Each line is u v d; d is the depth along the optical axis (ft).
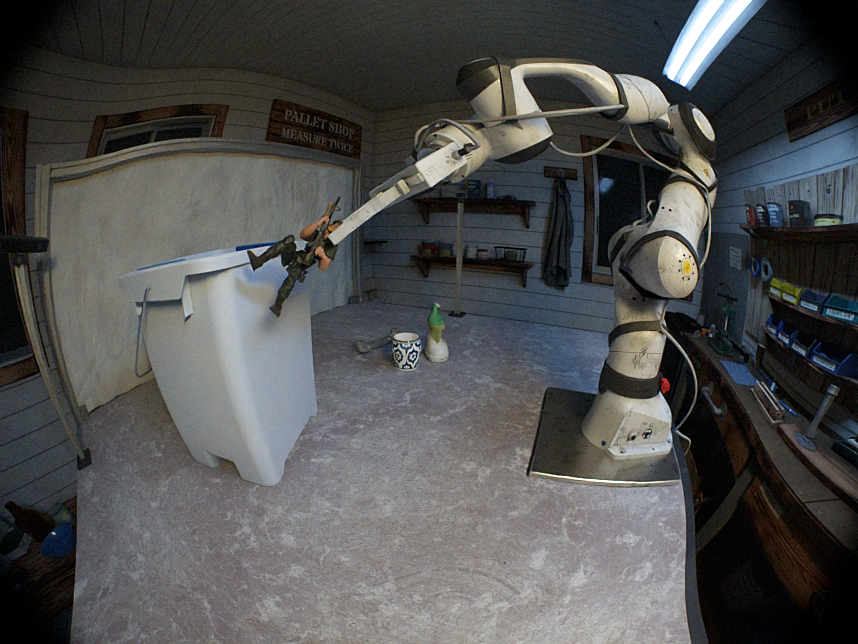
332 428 1.768
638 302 1.369
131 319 1.666
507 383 2.389
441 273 8.154
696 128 0.648
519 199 6.785
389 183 1.228
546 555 0.853
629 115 0.963
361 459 1.513
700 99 1.557
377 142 7.874
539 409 1.994
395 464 1.491
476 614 0.602
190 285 0.858
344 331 3.573
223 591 0.437
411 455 1.568
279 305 0.992
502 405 2.070
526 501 1.196
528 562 0.837
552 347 3.151
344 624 0.517
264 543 0.844
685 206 0.976
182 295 0.816
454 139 1.224
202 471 1.148
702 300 4.978
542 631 0.419
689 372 3.036
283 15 1.677
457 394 2.232
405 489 1.313
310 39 2.905
